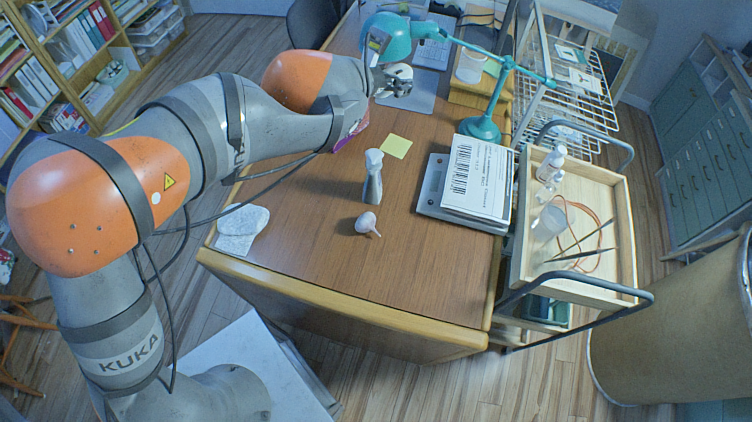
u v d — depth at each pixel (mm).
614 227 830
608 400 1235
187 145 318
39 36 1316
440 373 1339
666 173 1729
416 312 745
